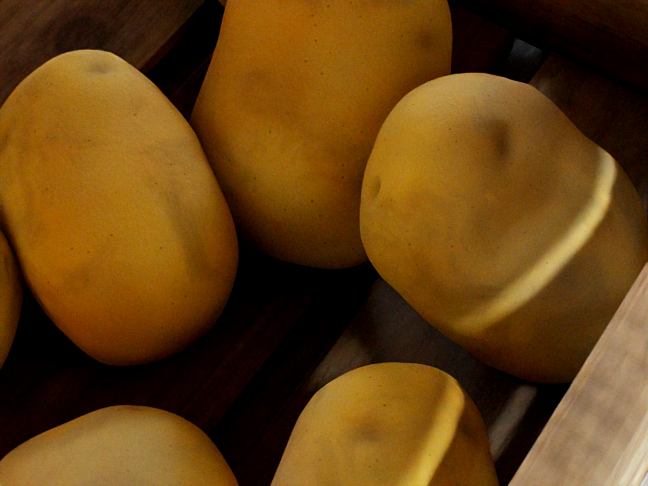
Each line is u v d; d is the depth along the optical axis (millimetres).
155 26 484
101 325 375
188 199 376
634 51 471
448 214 362
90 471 342
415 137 367
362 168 398
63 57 400
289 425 406
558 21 480
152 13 488
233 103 398
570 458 228
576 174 377
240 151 398
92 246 369
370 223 374
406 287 377
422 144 366
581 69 483
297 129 393
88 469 342
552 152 375
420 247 367
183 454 350
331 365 417
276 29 392
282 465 349
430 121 367
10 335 384
